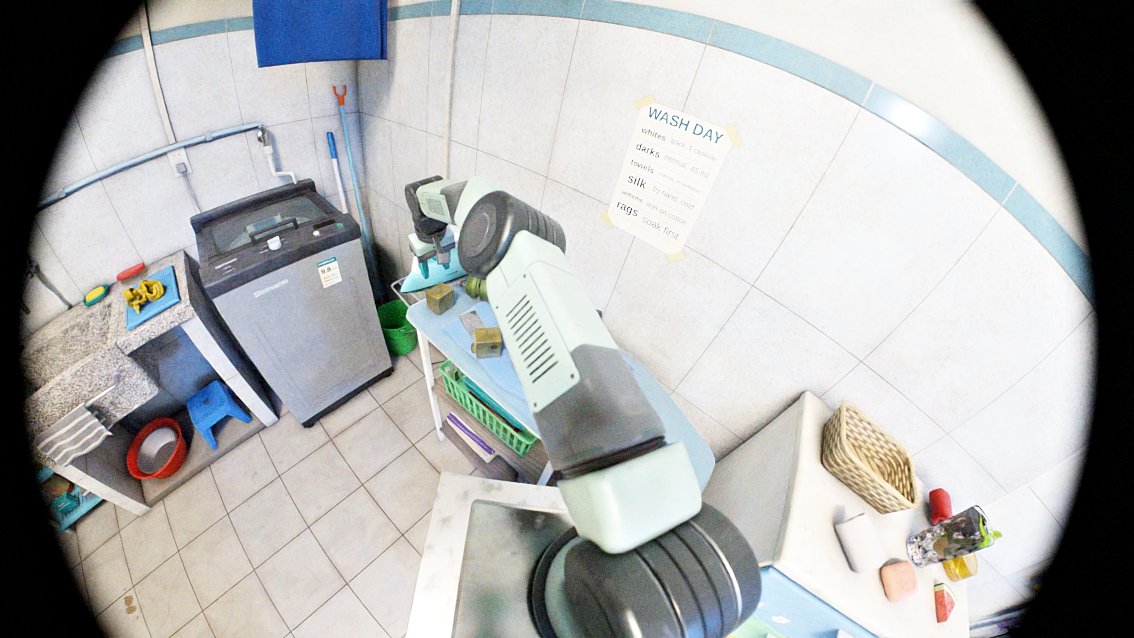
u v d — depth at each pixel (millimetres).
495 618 261
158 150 590
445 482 566
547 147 747
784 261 547
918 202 338
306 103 970
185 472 911
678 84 494
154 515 756
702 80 465
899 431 509
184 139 659
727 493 686
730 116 474
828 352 564
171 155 645
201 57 541
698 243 647
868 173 374
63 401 380
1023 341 270
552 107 676
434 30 724
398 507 1181
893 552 359
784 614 387
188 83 559
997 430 342
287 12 479
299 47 574
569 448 213
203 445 1021
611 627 150
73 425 395
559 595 226
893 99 290
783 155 453
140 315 593
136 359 611
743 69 413
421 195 484
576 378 223
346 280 1078
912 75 253
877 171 363
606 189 715
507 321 281
